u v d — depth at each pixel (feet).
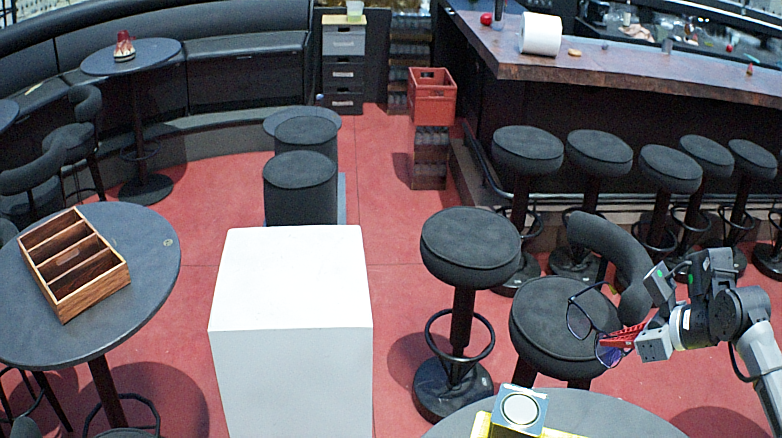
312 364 5.220
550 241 11.613
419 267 10.977
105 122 12.589
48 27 11.669
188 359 8.318
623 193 12.394
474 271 6.512
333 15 16.719
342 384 5.396
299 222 9.146
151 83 13.174
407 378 8.527
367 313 5.244
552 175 11.913
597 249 6.082
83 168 11.753
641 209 12.309
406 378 8.525
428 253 6.784
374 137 15.963
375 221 12.254
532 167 9.180
